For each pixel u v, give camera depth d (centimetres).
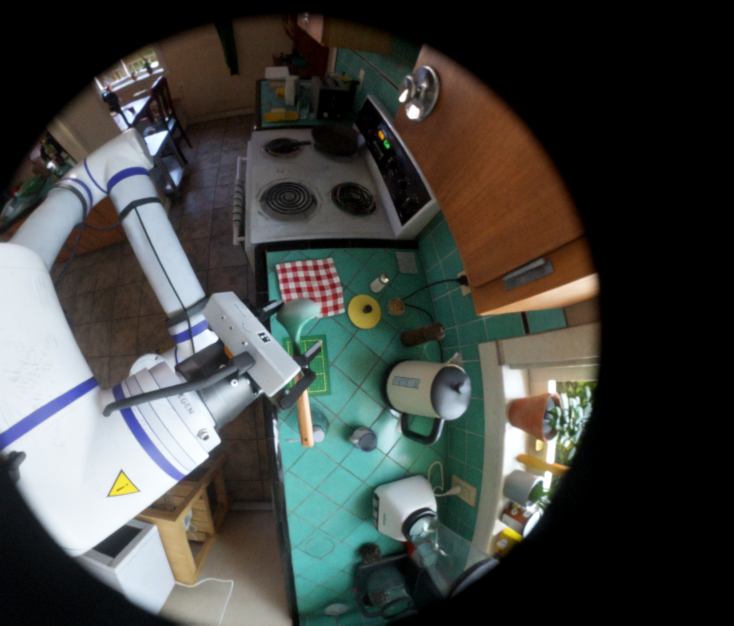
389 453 53.9
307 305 26.8
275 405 21.2
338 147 75.1
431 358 59.3
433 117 16.9
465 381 35.7
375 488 51.7
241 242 97.9
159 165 136.1
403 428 47.5
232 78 159.2
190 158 195.1
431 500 39.2
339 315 62.1
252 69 150.9
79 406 9.4
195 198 180.6
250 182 79.3
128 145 30.3
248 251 72.9
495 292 16.7
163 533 55.2
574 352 17.7
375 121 61.7
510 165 10.3
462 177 16.6
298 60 108.5
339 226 68.6
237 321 15.0
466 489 40.6
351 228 68.5
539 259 10.5
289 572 44.9
